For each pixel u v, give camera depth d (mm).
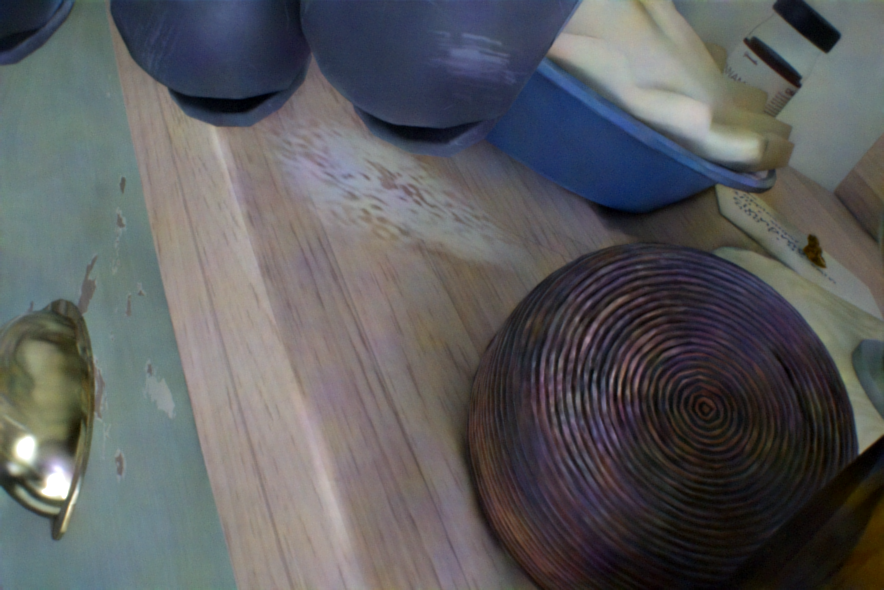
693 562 240
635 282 268
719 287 275
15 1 127
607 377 255
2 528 417
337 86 111
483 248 384
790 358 272
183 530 314
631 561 238
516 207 435
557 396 249
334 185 352
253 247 296
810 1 1036
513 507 247
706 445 254
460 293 348
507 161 470
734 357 267
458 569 243
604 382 253
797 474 258
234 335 287
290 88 135
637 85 454
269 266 292
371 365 286
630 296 266
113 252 407
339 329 290
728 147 467
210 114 133
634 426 250
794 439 261
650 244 279
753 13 1086
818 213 818
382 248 339
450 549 247
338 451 250
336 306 297
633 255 273
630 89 436
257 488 259
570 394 250
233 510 264
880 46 962
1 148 560
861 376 409
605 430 249
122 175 423
